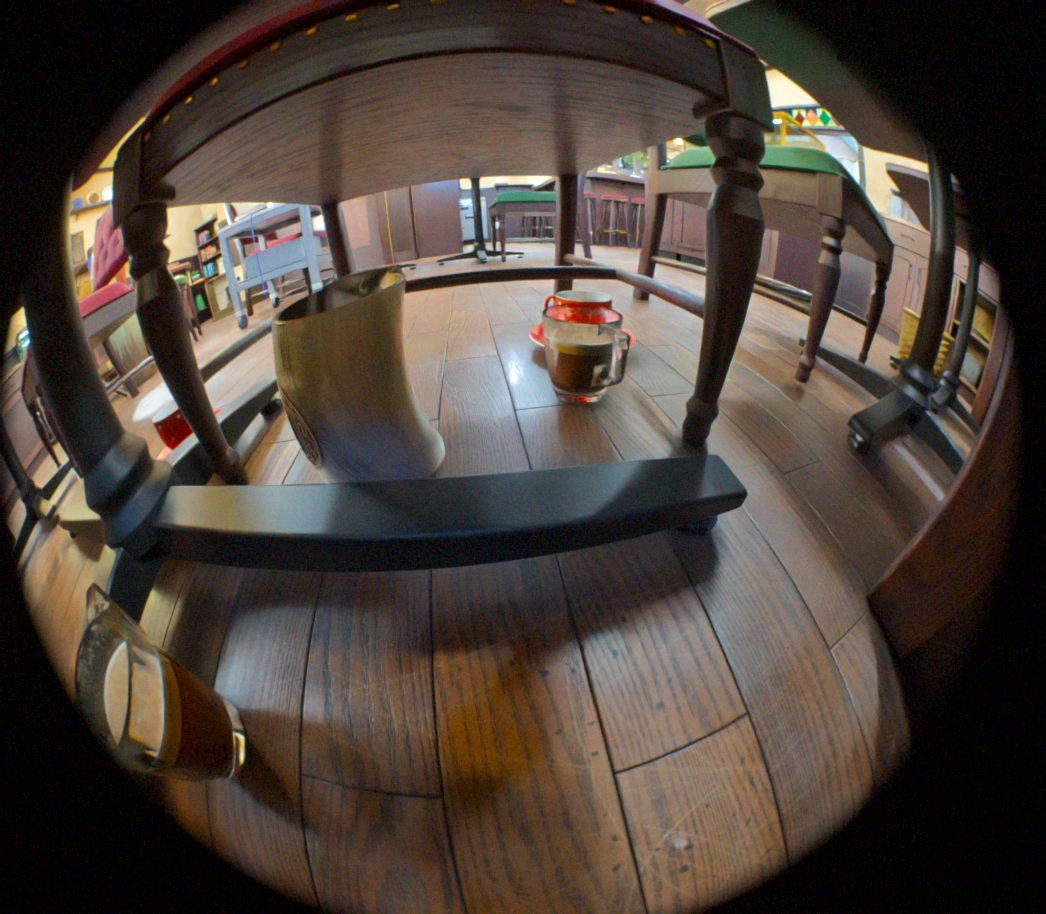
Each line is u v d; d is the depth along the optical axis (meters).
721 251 0.160
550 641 0.141
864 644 0.080
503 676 0.126
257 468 0.260
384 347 0.176
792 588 0.135
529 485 0.164
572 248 0.544
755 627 0.124
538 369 0.395
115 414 0.100
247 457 0.276
